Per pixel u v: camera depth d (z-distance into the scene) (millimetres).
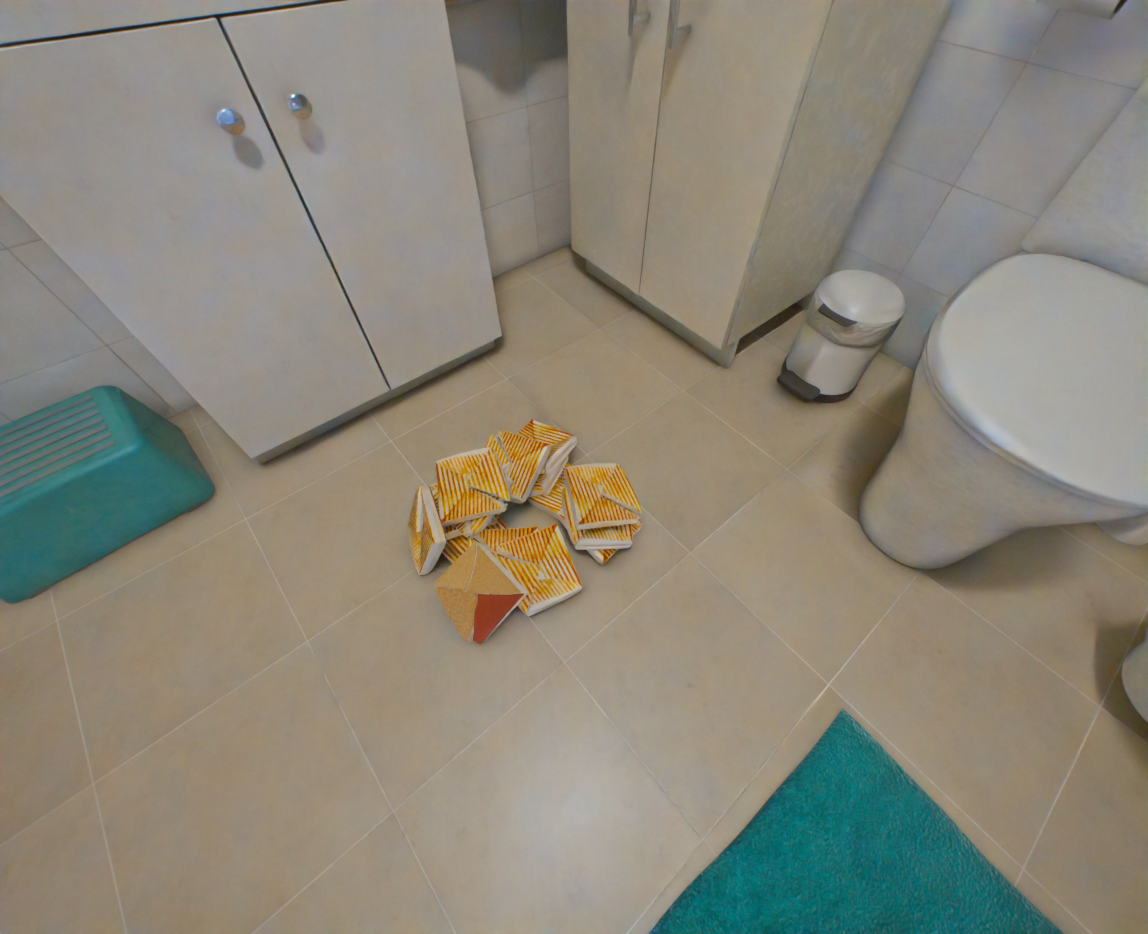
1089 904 629
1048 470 499
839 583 883
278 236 726
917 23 803
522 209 1340
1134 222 682
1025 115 841
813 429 1101
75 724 723
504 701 755
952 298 668
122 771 690
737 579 883
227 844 645
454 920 607
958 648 819
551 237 1470
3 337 825
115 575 861
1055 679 793
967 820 679
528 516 951
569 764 708
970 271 1022
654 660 796
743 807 682
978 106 880
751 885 628
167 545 897
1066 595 879
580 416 1108
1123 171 665
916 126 963
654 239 1091
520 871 636
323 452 1031
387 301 909
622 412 1118
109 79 528
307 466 1009
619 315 1330
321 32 615
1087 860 656
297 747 712
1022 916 616
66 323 867
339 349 907
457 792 685
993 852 658
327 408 970
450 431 1073
